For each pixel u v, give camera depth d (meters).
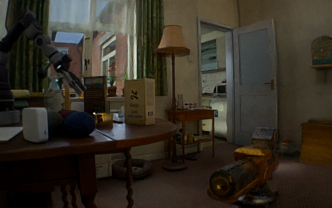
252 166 1.411
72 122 0.474
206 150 3.413
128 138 0.478
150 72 2.680
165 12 3.015
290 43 3.010
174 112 2.561
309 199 1.502
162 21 2.773
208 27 3.670
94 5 2.493
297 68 2.942
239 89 3.680
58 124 0.505
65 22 2.354
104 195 1.802
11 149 0.342
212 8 3.489
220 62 4.600
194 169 2.507
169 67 3.062
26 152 0.350
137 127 0.660
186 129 3.207
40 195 1.695
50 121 0.495
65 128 0.482
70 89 2.505
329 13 2.417
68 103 1.357
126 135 0.516
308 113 2.817
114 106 2.658
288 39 3.033
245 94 3.581
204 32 5.274
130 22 2.749
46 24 2.061
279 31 3.155
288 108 3.097
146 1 2.630
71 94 2.359
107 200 1.708
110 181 2.139
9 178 0.420
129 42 2.855
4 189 0.409
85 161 0.503
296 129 2.983
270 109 3.201
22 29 0.697
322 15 2.515
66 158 0.492
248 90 3.529
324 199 1.444
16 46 1.888
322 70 2.520
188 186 2.009
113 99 2.634
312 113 2.763
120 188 1.968
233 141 3.852
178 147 3.161
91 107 1.115
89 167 0.508
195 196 1.785
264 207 1.424
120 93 2.806
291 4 2.917
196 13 3.309
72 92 2.519
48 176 0.469
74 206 1.005
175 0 3.101
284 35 3.086
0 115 0.661
